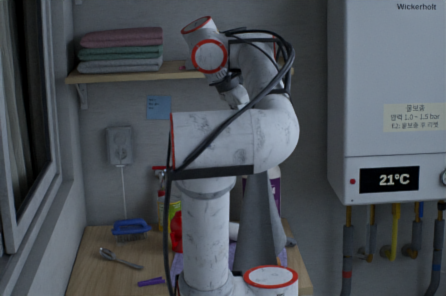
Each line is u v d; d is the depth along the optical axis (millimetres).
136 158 2525
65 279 2047
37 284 1657
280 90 1490
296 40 2458
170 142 1457
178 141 1341
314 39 2461
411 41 2209
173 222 2250
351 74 2224
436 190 2337
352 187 2315
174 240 2253
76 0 2371
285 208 2605
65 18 2230
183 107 2491
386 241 2663
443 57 2228
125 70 2233
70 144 2294
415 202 2530
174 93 2477
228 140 1349
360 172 2303
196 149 1338
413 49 2216
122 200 2560
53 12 2187
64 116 2270
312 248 2650
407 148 2294
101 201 2556
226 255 1541
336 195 2605
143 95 2472
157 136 2511
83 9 2386
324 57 2479
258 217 1981
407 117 2268
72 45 2371
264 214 1969
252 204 1976
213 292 1564
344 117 2261
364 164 2298
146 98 2475
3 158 1605
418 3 2180
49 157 2218
